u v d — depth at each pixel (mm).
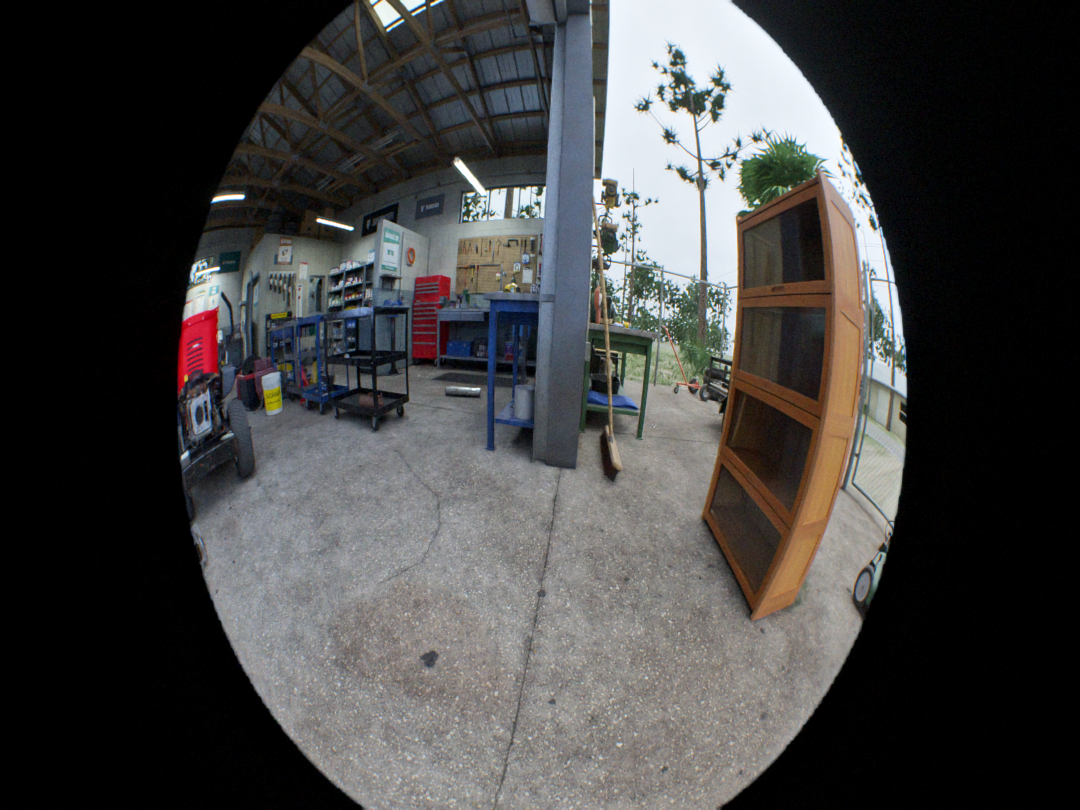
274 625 308
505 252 4505
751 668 393
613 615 732
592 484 1523
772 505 620
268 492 815
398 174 4115
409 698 396
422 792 170
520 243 4410
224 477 624
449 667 520
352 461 1392
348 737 199
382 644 509
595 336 2118
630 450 1988
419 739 302
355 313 1650
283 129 1537
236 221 1760
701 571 853
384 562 801
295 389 2062
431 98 2831
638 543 1060
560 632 679
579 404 1597
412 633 584
